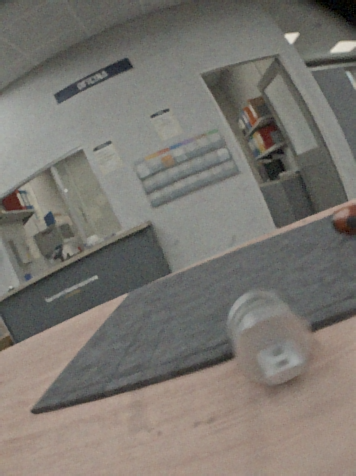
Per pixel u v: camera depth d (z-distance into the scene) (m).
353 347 0.109
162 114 2.465
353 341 0.113
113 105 2.475
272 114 3.249
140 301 0.337
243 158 2.517
